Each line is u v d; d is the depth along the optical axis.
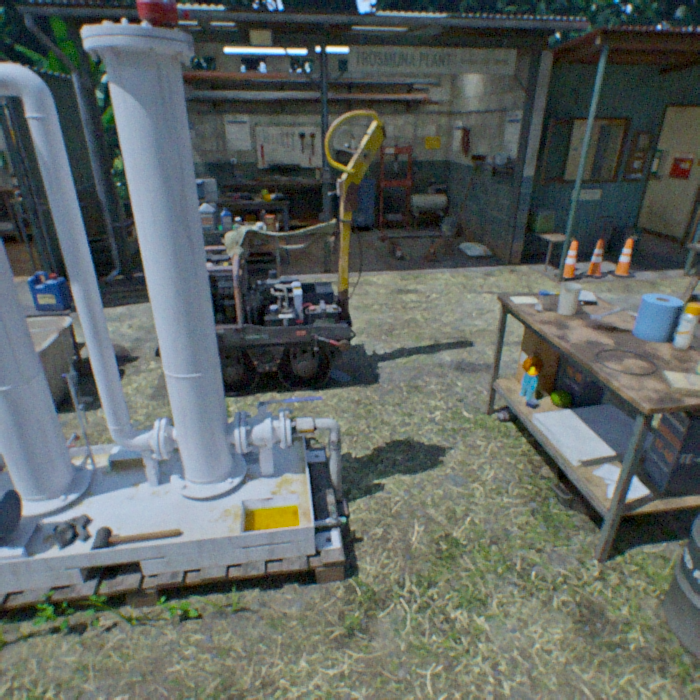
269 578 2.060
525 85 5.981
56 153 1.585
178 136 1.582
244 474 2.252
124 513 2.069
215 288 3.301
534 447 2.899
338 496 2.423
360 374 3.745
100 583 1.908
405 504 2.462
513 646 1.786
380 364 3.901
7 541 1.868
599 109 6.460
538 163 6.653
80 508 2.096
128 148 1.563
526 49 5.537
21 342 1.828
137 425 3.107
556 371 2.968
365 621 1.882
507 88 6.432
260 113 8.030
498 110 6.684
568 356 2.259
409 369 3.822
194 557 1.917
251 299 3.258
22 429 1.912
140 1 1.359
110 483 2.242
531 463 2.762
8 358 1.797
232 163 8.243
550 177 6.416
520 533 2.288
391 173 8.779
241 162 8.312
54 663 1.734
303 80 7.712
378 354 4.061
